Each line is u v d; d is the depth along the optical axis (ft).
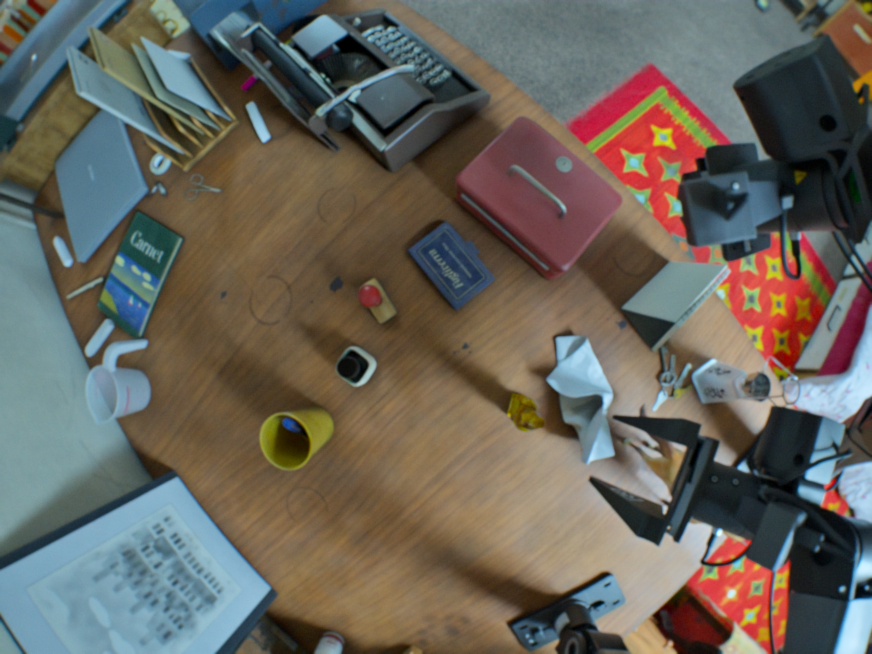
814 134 0.487
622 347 1.695
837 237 0.818
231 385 1.672
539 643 1.505
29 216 1.780
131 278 1.679
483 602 1.566
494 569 1.587
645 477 1.631
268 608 1.547
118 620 0.843
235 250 1.740
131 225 1.711
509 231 1.559
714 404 1.665
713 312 1.713
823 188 0.538
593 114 4.398
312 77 1.417
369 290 1.479
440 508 1.620
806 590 0.501
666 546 1.590
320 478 1.631
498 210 1.515
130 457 1.605
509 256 1.737
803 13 4.526
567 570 1.584
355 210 1.759
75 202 1.703
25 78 1.447
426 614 1.558
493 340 1.698
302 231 1.749
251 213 1.760
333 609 1.555
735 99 4.498
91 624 0.744
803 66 0.420
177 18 4.687
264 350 1.690
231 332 1.698
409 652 1.486
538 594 1.570
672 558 1.581
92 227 1.683
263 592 1.492
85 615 0.749
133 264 1.687
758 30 4.706
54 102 1.583
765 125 0.563
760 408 1.661
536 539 1.603
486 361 1.689
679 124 4.409
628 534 1.601
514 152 1.542
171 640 0.953
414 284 1.723
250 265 1.732
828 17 4.478
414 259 1.734
